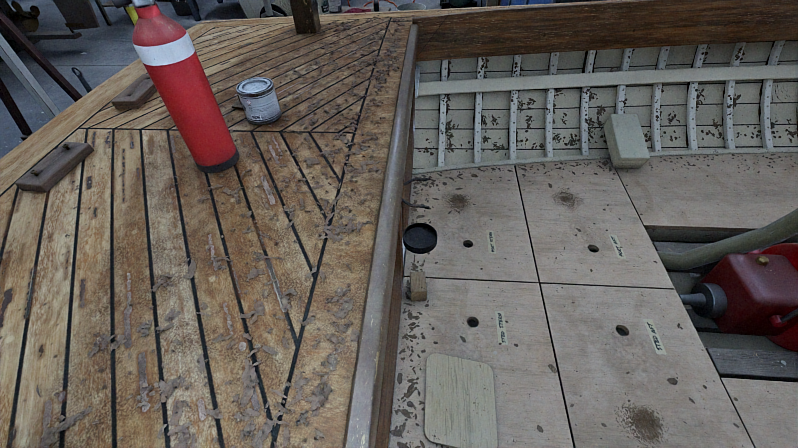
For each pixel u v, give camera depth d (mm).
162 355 477
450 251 1199
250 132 800
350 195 654
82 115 876
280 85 949
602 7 1240
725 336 1152
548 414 860
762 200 1295
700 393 877
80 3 3351
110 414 435
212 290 537
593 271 1124
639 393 883
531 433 835
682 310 1024
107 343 489
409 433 845
